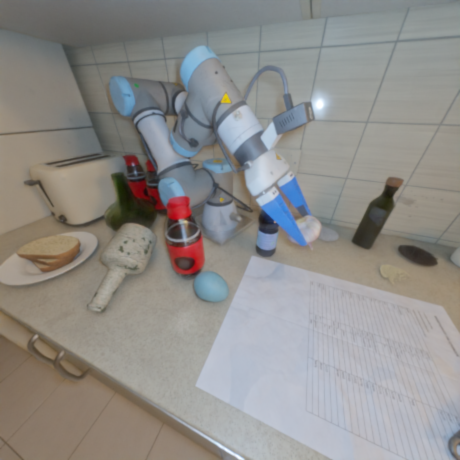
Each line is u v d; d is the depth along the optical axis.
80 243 0.480
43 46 0.580
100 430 0.811
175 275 0.436
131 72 0.615
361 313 0.360
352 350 0.305
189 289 0.403
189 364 0.286
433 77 0.390
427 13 0.351
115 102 0.409
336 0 0.334
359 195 0.562
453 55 0.366
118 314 0.353
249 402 0.250
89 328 0.330
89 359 0.290
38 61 0.576
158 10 0.379
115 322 0.340
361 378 0.273
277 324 0.340
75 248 0.453
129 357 0.293
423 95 0.408
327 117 0.490
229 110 0.250
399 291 0.406
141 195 0.684
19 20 0.435
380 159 0.497
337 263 0.477
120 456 0.752
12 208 0.589
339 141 0.508
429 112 0.418
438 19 0.350
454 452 0.208
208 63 0.240
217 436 0.224
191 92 0.263
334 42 0.414
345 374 0.277
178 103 0.441
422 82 0.399
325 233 0.580
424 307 0.373
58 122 0.652
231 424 0.233
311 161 0.560
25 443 0.777
